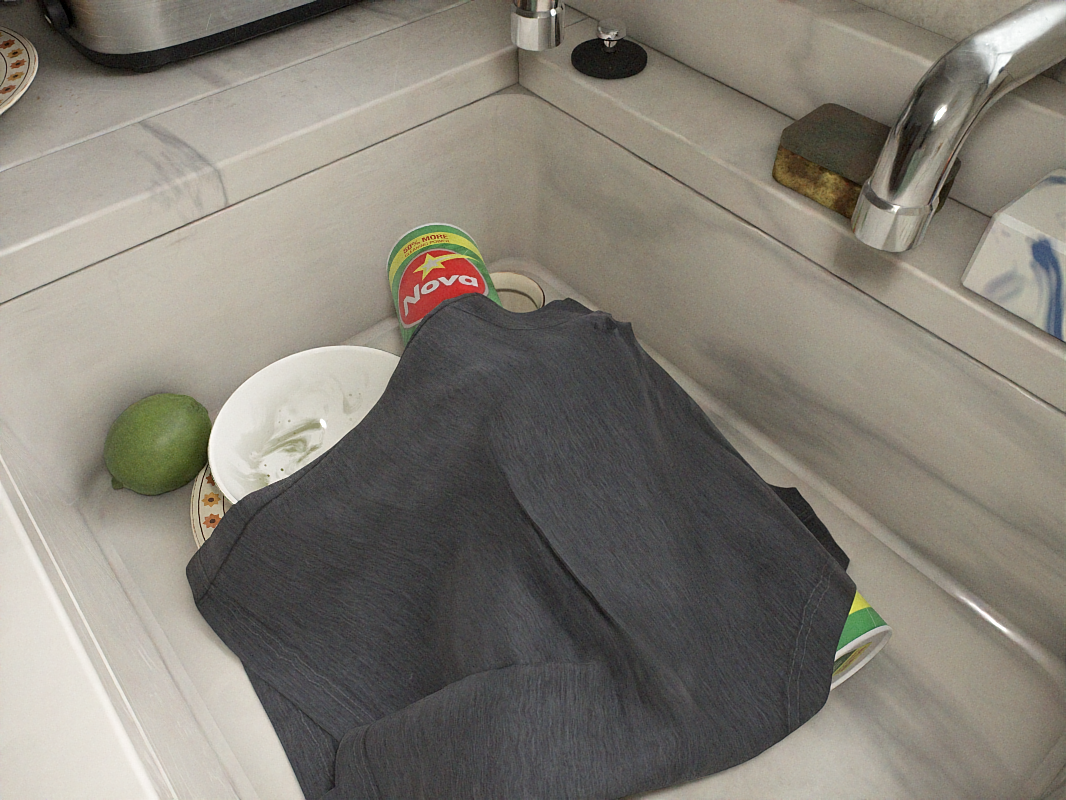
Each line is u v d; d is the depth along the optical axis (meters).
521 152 0.632
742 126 0.512
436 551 0.470
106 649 0.335
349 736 0.433
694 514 0.456
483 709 0.389
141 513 0.544
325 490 0.446
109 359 0.516
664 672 0.390
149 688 0.373
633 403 0.460
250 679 0.468
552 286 0.686
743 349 0.550
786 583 0.432
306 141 0.520
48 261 0.458
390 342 0.645
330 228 0.570
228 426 0.507
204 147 0.503
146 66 0.559
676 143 0.509
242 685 0.467
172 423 0.516
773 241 0.487
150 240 0.492
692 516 0.455
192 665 0.475
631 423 0.453
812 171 0.449
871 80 0.461
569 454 0.439
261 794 0.429
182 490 0.555
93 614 0.357
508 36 0.594
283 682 0.466
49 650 0.292
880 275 0.439
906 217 0.258
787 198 0.464
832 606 0.421
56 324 0.482
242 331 0.571
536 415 0.432
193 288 0.527
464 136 0.602
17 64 0.538
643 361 0.486
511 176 0.648
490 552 0.447
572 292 0.676
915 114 0.243
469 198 0.640
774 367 0.536
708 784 0.430
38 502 0.406
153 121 0.523
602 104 0.545
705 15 0.528
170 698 0.412
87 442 0.539
